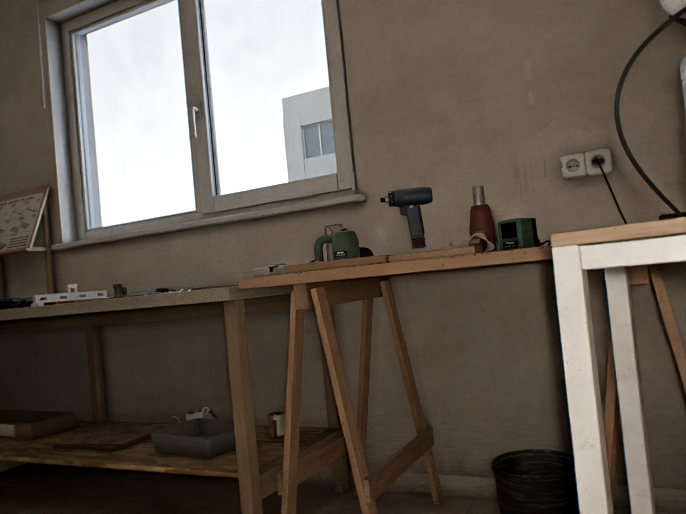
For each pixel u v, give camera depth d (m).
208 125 2.591
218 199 2.553
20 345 3.049
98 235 2.909
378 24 2.144
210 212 2.575
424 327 2.079
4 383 3.110
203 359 2.518
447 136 2.035
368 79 2.164
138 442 2.266
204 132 2.583
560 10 1.868
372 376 2.170
